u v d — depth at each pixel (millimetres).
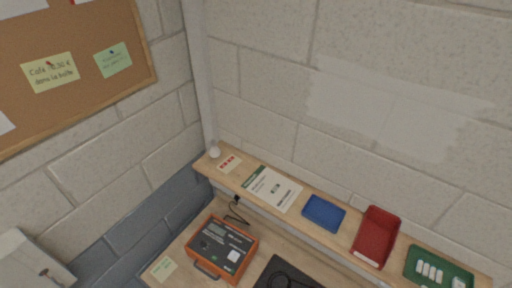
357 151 826
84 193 880
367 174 856
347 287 1234
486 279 799
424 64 583
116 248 1120
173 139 1146
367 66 657
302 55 744
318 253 1294
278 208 967
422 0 524
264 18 745
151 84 929
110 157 909
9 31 554
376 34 604
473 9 489
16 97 610
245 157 1158
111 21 719
